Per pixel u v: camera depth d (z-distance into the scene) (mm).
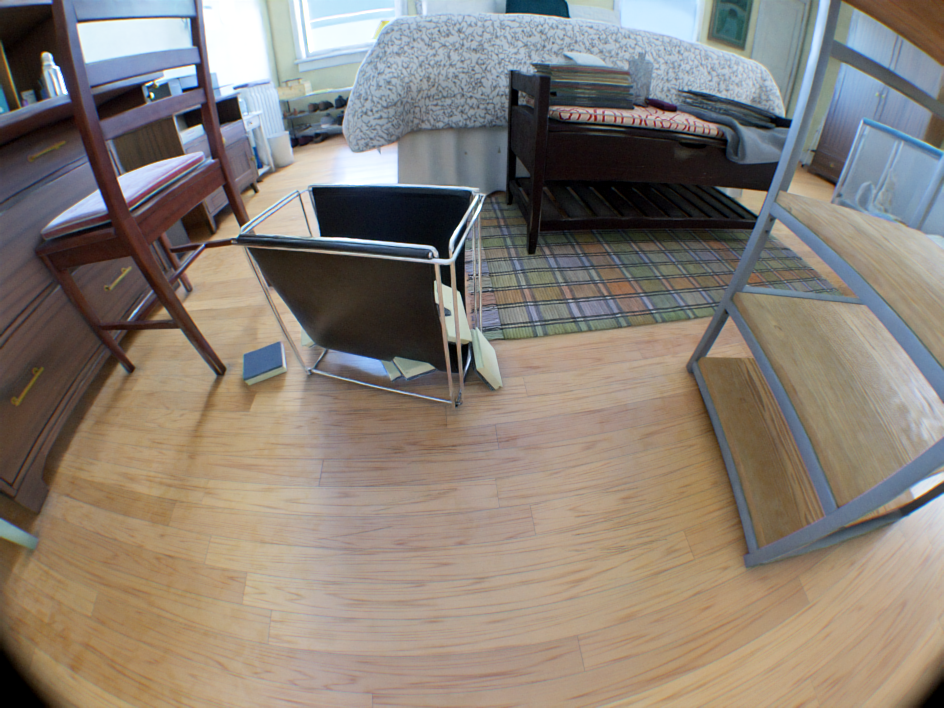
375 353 679
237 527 453
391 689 292
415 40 1060
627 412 663
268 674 277
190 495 479
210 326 864
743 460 487
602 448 603
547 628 366
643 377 733
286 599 375
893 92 1460
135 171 637
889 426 301
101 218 426
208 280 1059
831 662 213
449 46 1094
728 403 587
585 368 761
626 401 685
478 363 667
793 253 1200
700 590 377
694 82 1223
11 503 306
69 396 511
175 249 880
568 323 867
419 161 1420
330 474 558
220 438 589
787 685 216
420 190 613
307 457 581
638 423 640
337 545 458
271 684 267
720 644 302
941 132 1253
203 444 571
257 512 482
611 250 1156
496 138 1395
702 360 682
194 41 521
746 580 370
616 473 560
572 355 793
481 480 562
